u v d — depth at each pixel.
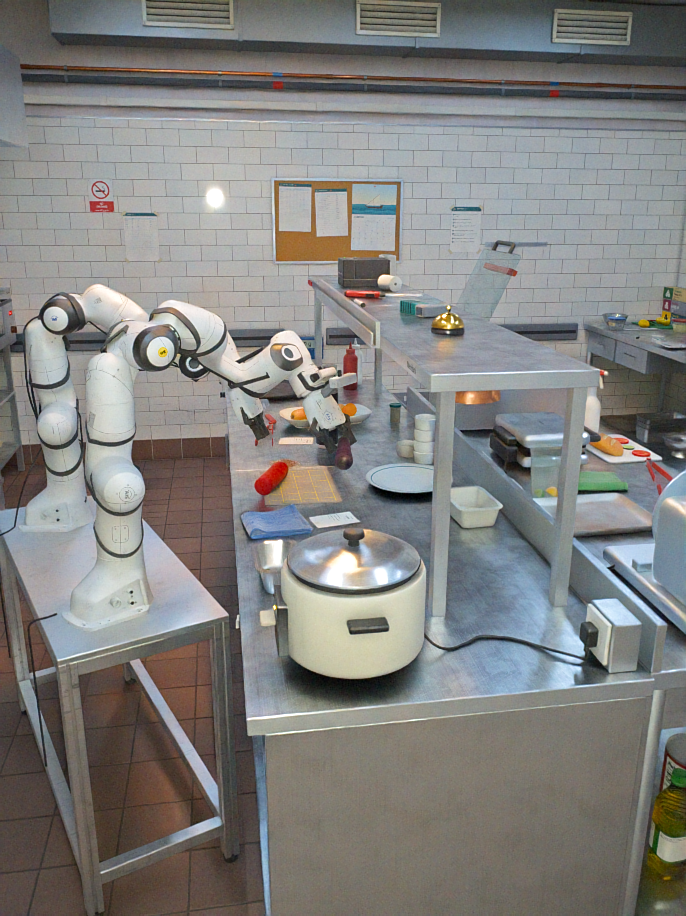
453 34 4.714
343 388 3.670
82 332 5.197
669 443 4.999
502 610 1.694
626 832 1.552
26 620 3.423
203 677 3.023
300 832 1.422
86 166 4.921
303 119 5.051
